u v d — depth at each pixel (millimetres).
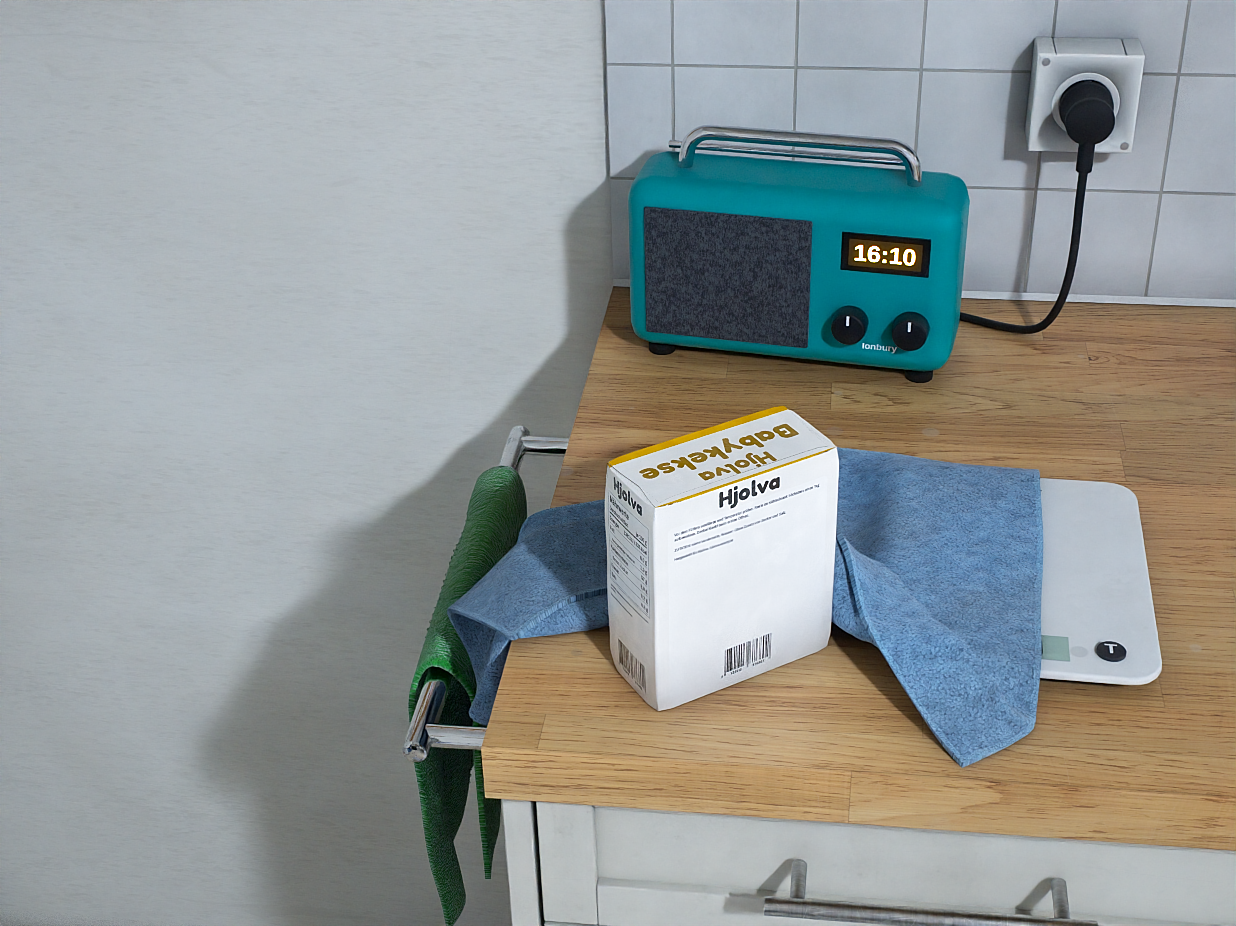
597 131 1498
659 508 996
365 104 1512
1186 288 1495
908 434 1338
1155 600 1156
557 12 1447
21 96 1550
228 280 1623
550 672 1111
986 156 1456
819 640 1115
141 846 2040
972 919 1073
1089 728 1052
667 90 1461
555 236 1555
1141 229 1472
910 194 1332
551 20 1451
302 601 1814
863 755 1038
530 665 1117
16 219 1617
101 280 1640
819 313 1379
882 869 1128
